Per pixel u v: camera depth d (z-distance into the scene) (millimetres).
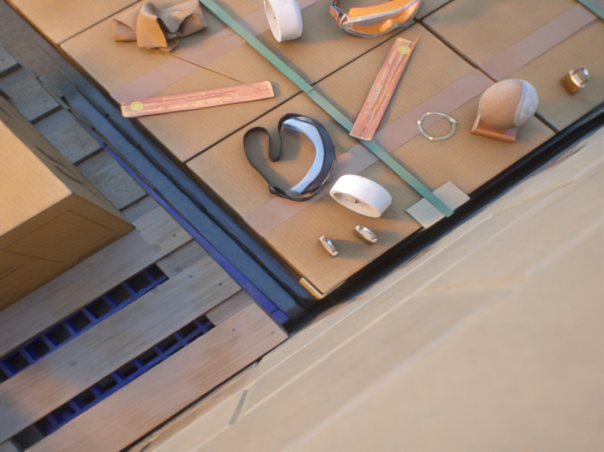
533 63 917
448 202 842
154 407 878
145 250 944
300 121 833
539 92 904
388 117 883
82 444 860
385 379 245
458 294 319
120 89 879
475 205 1139
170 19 884
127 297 1176
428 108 888
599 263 199
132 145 1539
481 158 869
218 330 913
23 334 901
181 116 871
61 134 994
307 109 882
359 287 1018
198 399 957
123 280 930
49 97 1012
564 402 119
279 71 898
